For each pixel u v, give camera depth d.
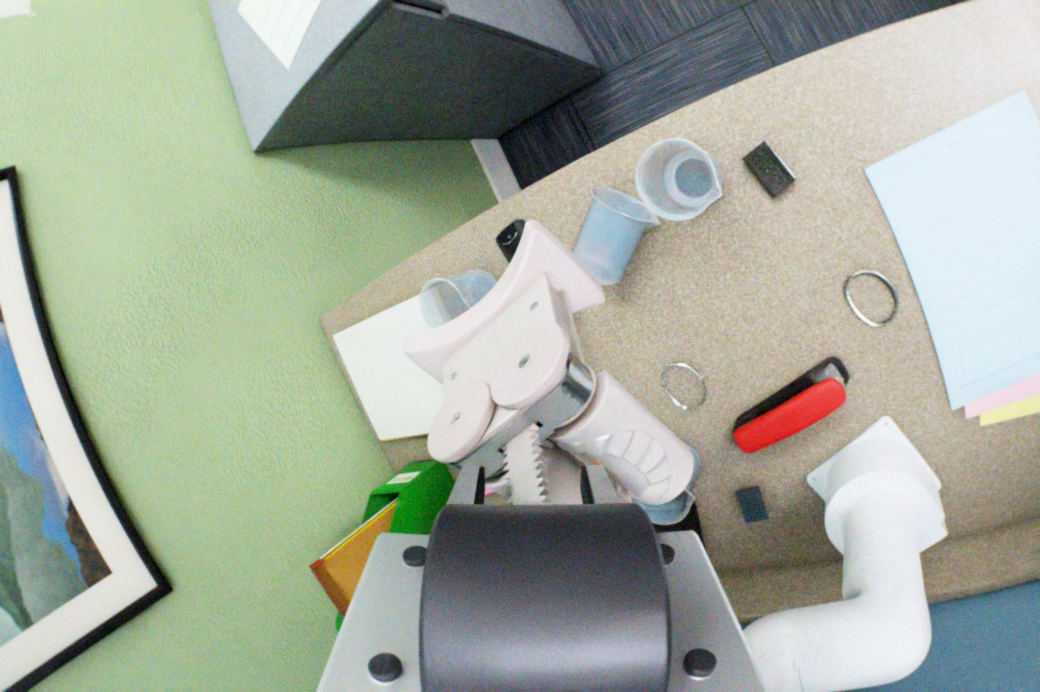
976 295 0.345
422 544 0.108
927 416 0.415
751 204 0.452
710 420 0.565
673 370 0.569
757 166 0.425
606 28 1.219
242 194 0.819
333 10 0.619
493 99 1.188
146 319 0.638
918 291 0.382
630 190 0.515
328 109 0.849
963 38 0.259
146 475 0.587
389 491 0.788
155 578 0.539
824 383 0.426
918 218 0.358
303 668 0.685
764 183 0.427
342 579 0.660
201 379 0.698
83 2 0.526
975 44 0.254
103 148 0.593
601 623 0.067
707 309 0.520
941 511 0.369
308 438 0.832
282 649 0.670
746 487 0.569
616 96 1.296
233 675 0.588
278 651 0.663
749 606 0.541
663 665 0.064
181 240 0.707
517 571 0.073
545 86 1.233
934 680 0.300
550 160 1.486
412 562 0.100
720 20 1.050
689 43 1.123
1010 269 0.313
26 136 0.468
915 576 0.293
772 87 0.393
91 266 0.569
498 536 0.079
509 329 0.268
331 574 0.649
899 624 0.258
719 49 1.089
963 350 0.369
